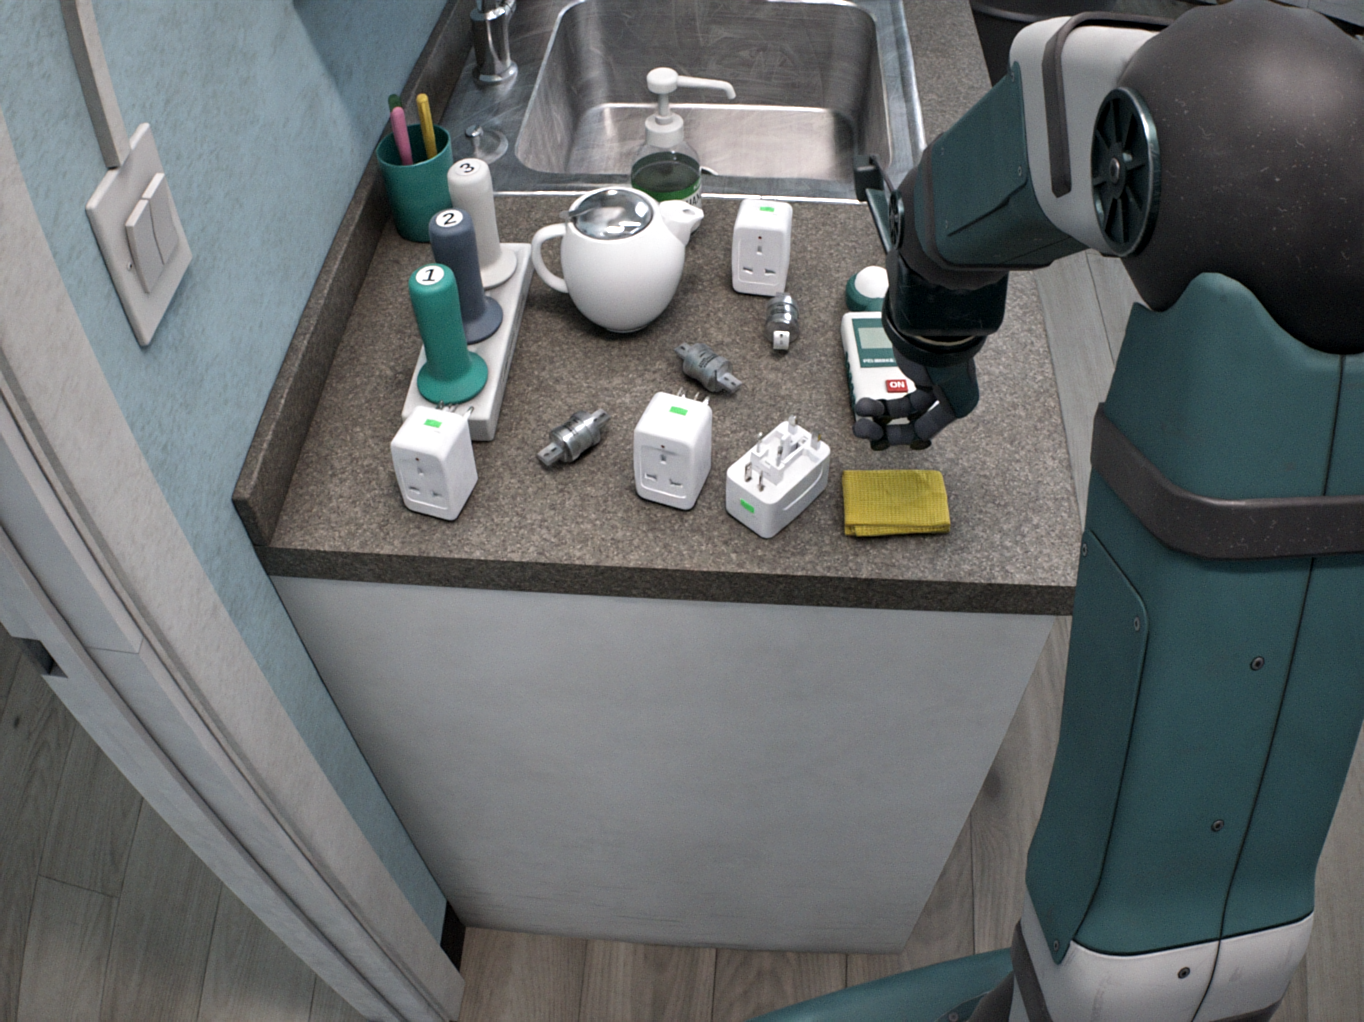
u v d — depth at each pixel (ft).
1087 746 1.065
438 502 2.888
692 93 4.919
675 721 3.456
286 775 3.045
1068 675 1.127
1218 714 0.909
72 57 1.780
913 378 2.299
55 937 5.118
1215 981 1.011
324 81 3.131
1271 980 1.021
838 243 3.560
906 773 3.636
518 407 3.168
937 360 2.206
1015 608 2.871
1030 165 1.205
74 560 2.035
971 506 2.934
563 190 3.733
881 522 2.860
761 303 3.398
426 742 3.714
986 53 7.418
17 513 1.928
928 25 4.425
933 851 4.139
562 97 4.580
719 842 4.175
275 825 3.081
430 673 3.348
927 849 4.126
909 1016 1.748
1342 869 5.231
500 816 4.147
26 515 1.930
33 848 5.433
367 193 3.476
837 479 2.995
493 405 3.066
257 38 2.626
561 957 5.203
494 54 4.082
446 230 2.920
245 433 2.834
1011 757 5.776
